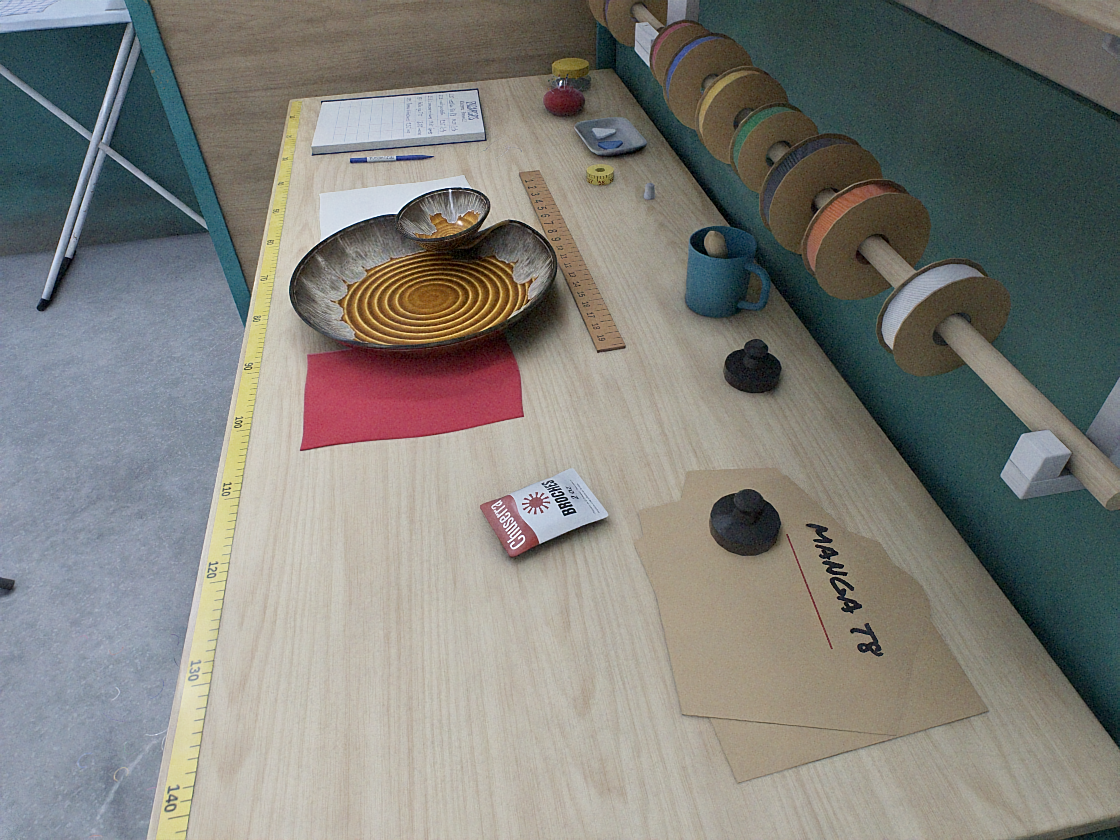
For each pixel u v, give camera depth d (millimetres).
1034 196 575
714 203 1225
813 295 942
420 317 950
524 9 1589
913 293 413
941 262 412
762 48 981
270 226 1162
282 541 709
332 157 1345
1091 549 570
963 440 699
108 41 2376
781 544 683
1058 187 552
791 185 520
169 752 565
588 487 746
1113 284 519
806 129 584
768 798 527
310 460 787
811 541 684
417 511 730
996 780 530
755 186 608
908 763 541
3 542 1763
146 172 2654
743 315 950
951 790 526
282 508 739
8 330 2402
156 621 1590
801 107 904
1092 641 582
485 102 1516
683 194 1196
